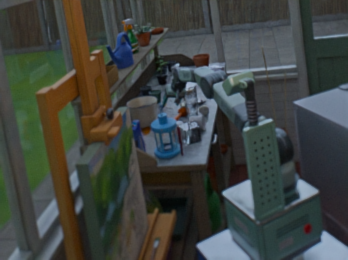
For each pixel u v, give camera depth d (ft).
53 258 5.323
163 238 5.055
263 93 11.012
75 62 4.243
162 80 9.791
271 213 4.271
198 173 6.115
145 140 7.041
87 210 3.833
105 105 5.006
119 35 7.769
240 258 4.806
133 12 11.200
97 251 3.878
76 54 4.228
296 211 4.422
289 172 4.527
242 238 4.566
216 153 8.575
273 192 4.283
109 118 4.376
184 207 8.697
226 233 5.253
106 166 4.167
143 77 9.871
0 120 5.005
